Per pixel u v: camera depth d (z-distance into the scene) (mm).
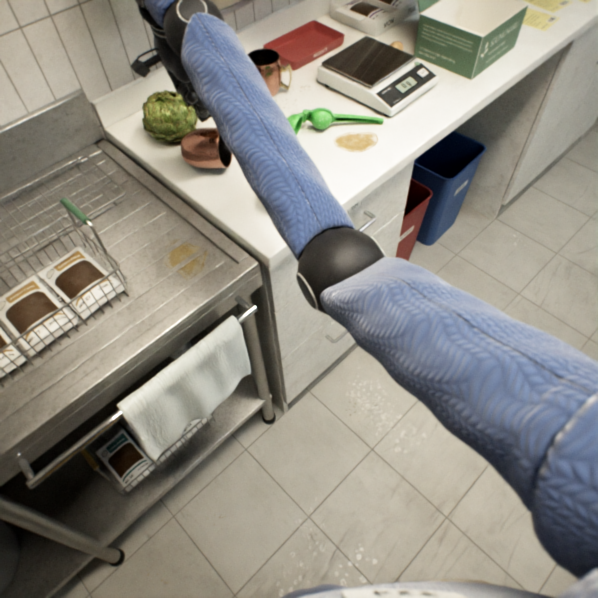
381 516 1522
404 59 1268
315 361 1579
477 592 331
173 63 825
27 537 1341
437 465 1605
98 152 1225
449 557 1452
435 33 1299
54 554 1315
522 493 313
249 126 647
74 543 1197
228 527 1520
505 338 365
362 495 1560
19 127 1093
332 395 1757
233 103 653
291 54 1410
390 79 1239
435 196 1895
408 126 1207
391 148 1161
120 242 1057
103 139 1265
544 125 1847
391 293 472
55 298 977
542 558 1443
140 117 1267
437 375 386
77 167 1182
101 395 887
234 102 653
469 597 301
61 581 1278
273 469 1615
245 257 1011
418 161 2161
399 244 1832
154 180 1155
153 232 1070
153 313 948
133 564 1471
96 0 1072
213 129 1075
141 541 1506
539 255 2091
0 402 852
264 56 1276
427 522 1508
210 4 692
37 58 1057
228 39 674
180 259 1022
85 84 1163
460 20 1459
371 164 1131
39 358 899
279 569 1450
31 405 847
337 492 1567
